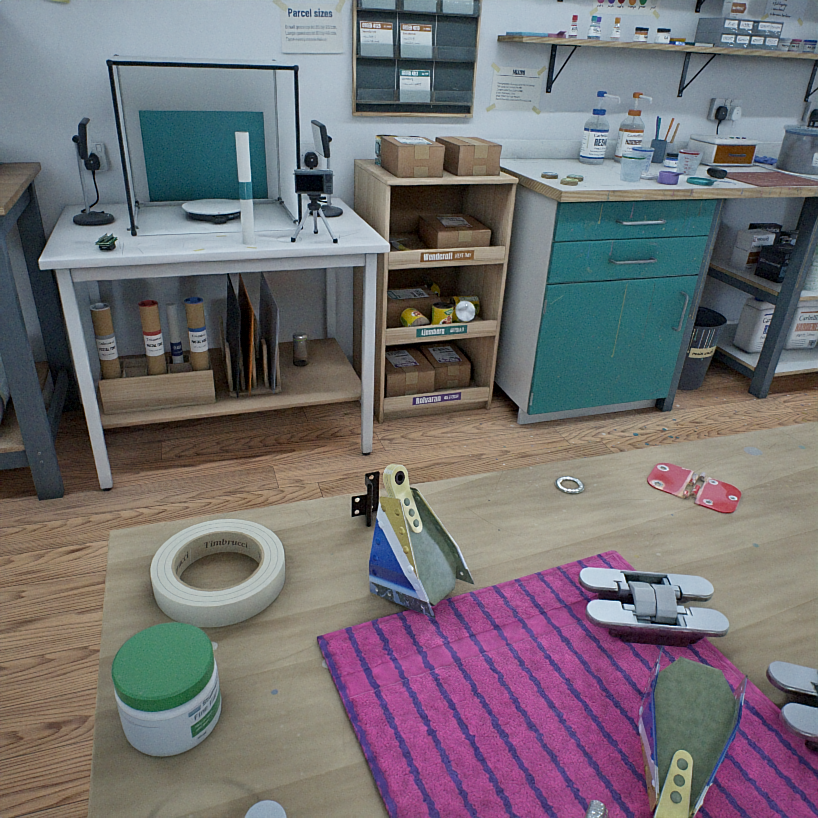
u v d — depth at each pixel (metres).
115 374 2.093
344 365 2.525
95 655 1.584
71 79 2.140
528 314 2.461
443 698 0.510
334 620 0.579
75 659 1.571
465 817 0.431
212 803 0.436
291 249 1.930
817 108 3.030
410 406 2.602
